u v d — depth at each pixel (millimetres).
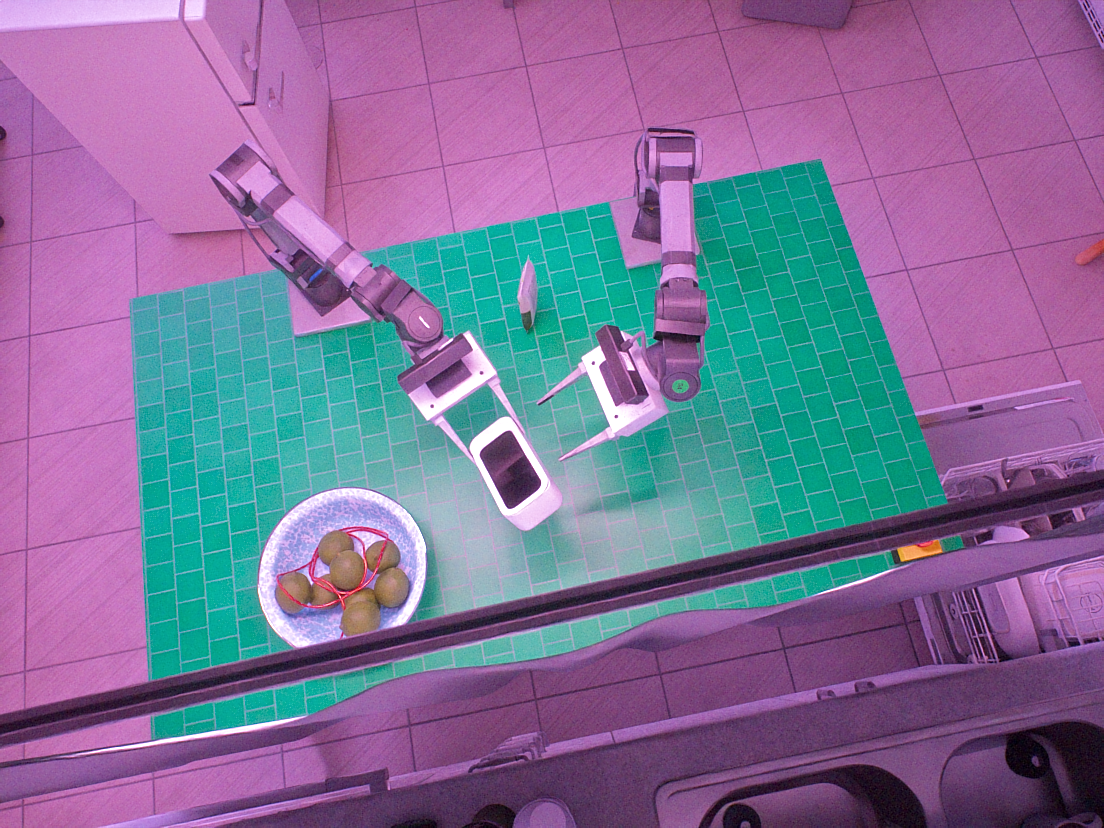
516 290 1631
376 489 1512
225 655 1427
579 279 1634
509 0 2747
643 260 1626
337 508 1457
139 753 717
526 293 1442
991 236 2456
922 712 1210
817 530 1465
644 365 1179
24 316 2465
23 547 2245
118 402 2370
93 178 2612
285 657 498
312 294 1562
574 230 1669
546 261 1649
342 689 1403
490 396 1562
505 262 1651
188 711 1399
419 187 2567
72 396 2380
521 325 1606
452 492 1506
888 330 2371
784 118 2608
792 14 2672
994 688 1218
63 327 2450
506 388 1566
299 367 1592
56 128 2677
